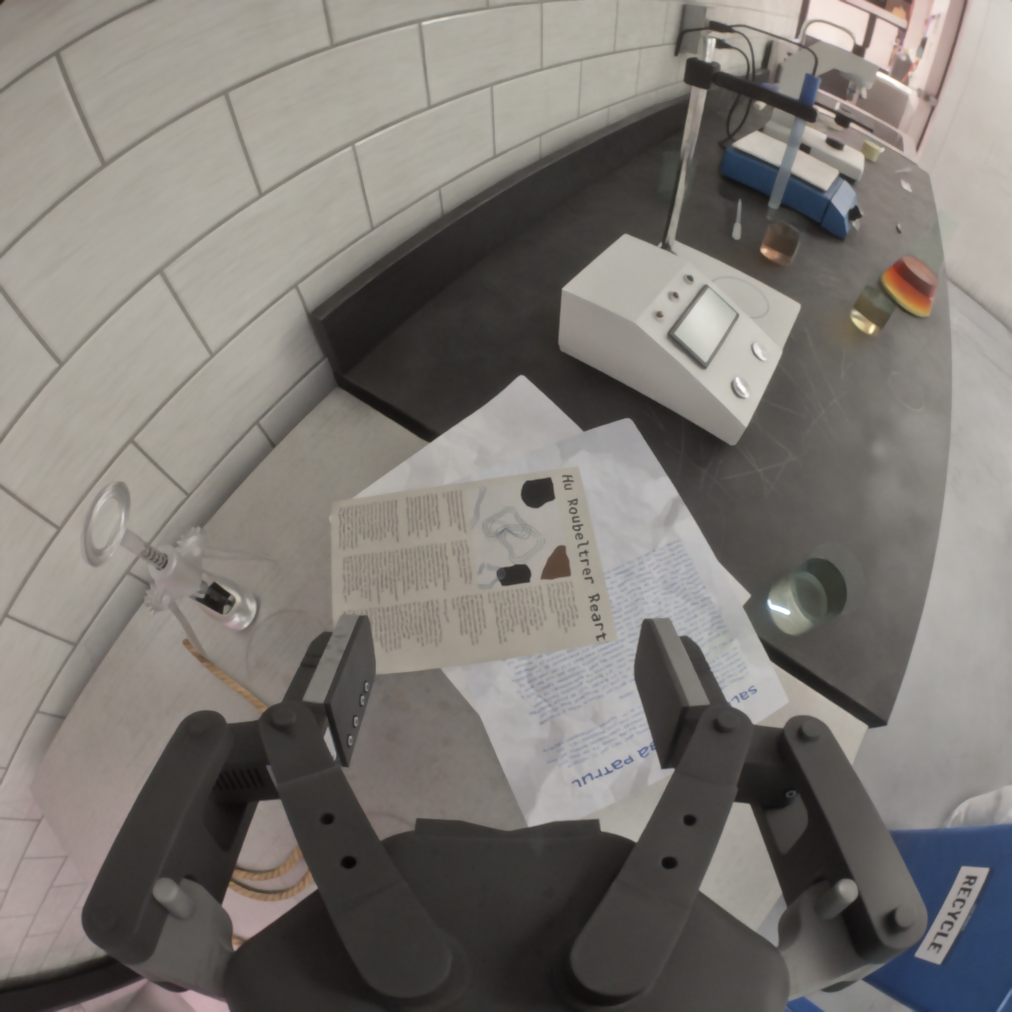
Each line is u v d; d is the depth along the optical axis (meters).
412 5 0.264
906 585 0.363
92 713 0.326
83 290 0.226
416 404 0.455
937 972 0.372
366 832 0.064
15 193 0.138
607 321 0.399
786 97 0.275
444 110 0.390
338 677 0.105
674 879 0.056
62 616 0.327
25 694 0.301
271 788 0.088
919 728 1.060
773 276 0.544
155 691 0.339
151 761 0.312
